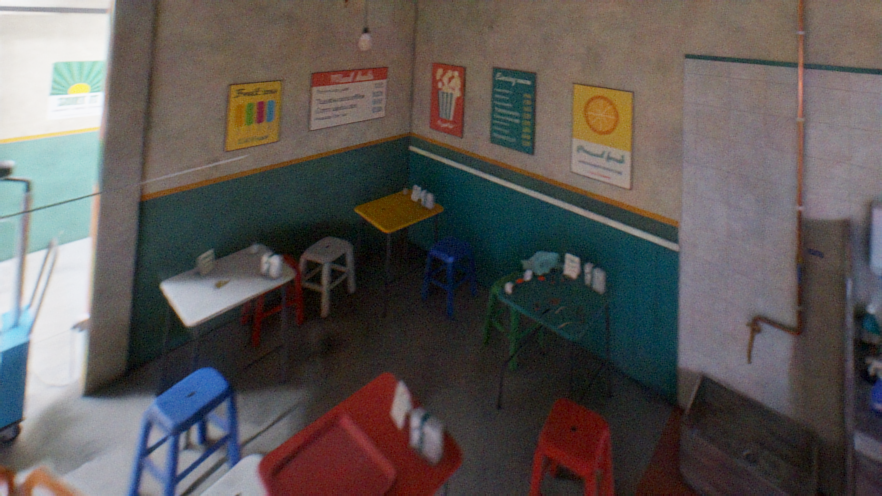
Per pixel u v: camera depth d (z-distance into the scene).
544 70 3.518
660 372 2.760
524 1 3.701
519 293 2.667
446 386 2.764
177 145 3.019
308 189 3.752
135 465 2.074
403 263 4.112
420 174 4.467
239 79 3.328
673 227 2.770
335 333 3.187
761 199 2.456
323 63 3.862
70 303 3.409
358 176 4.136
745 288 2.482
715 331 2.572
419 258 4.206
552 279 2.778
